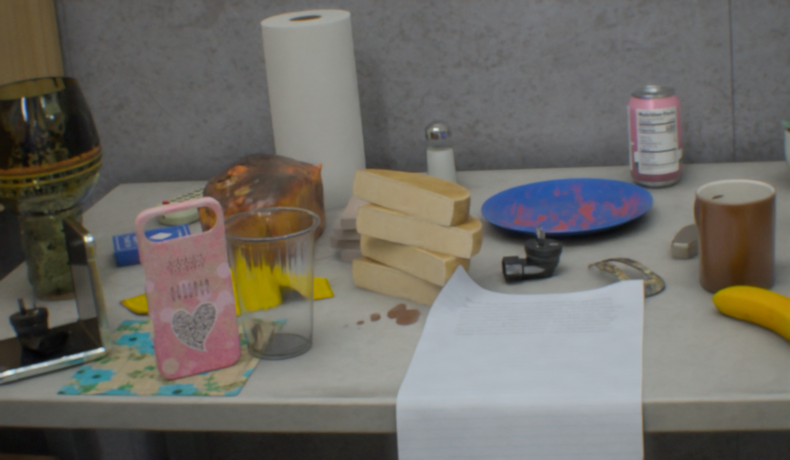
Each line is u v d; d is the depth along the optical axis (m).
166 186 1.946
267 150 1.943
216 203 1.278
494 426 1.205
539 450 1.200
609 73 1.818
